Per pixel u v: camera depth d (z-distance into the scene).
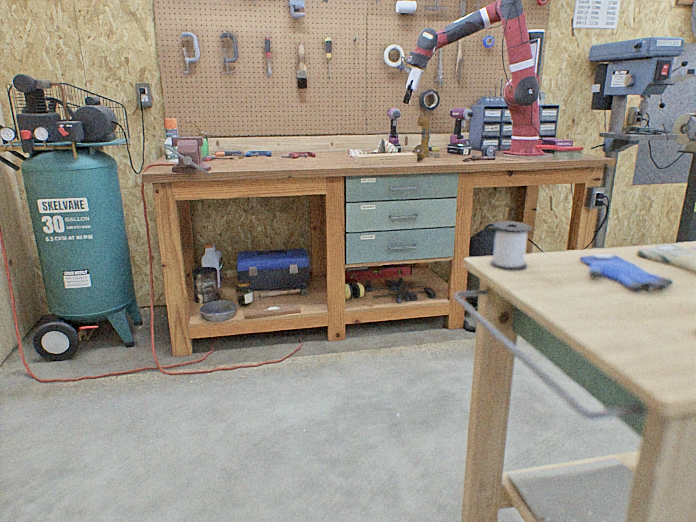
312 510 1.589
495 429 1.279
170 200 2.288
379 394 2.198
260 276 2.869
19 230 2.731
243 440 1.909
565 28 3.117
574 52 3.174
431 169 2.449
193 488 1.679
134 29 2.644
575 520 1.216
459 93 3.075
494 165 2.511
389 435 1.935
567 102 3.263
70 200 2.303
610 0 3.120
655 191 3.601
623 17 3.173
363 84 2.942
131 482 1.706
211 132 2.847
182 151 2.141
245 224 3.065
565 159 2.635
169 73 2.716
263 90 2.839
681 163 3.574
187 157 2.107
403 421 2.017
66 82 2.650
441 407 2.106
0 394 2.210
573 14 3.101
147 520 1.554
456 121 2.844
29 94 2.272
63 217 2.320
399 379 2.313
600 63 3.231
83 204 2.320
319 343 2.648
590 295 0.971
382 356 2.516
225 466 1.777
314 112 2.931
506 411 1.269
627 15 3.175
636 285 0.972
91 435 1.941
